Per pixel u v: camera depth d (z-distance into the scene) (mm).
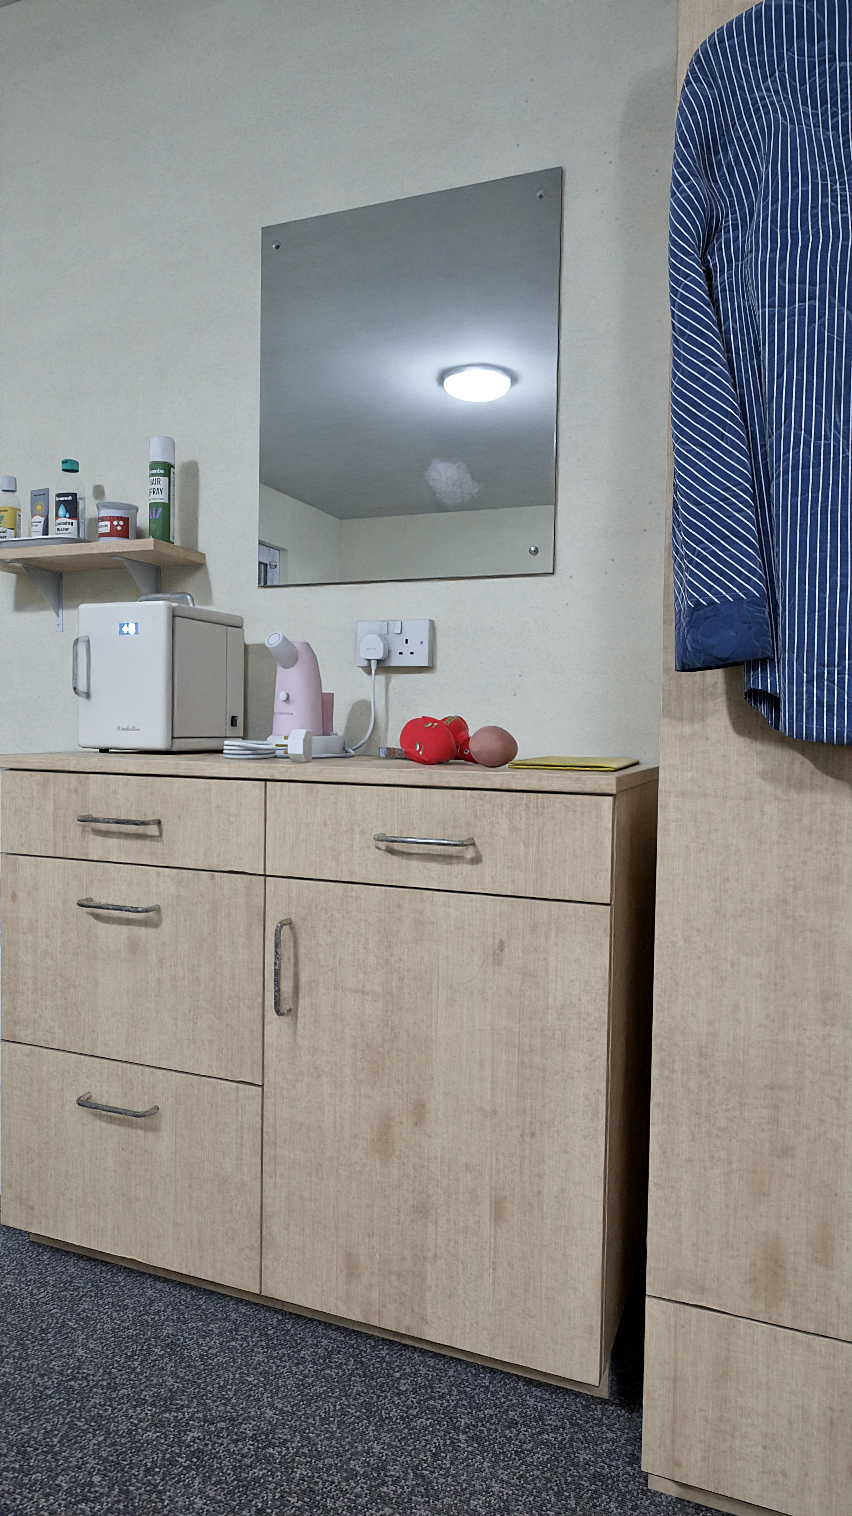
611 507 1636
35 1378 1293
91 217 2023
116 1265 1563
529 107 1670
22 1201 1553
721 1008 1014
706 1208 1025
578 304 1647
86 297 2033
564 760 1410
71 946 1501
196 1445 1178
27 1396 1258
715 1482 1030
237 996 1390
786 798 984
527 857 1223
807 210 871
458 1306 1275
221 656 1749
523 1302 1241
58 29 2041
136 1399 1256
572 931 1204
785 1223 996
